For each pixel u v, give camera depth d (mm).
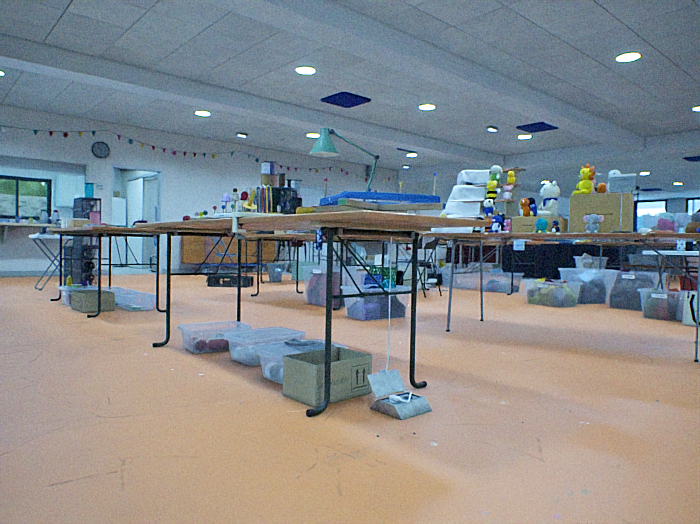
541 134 9807
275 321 4210
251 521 1166
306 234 5310
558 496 1314
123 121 9438
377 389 1997
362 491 1320
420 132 9853
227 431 1723
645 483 1397
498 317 4735
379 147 11428
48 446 1565
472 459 1535
